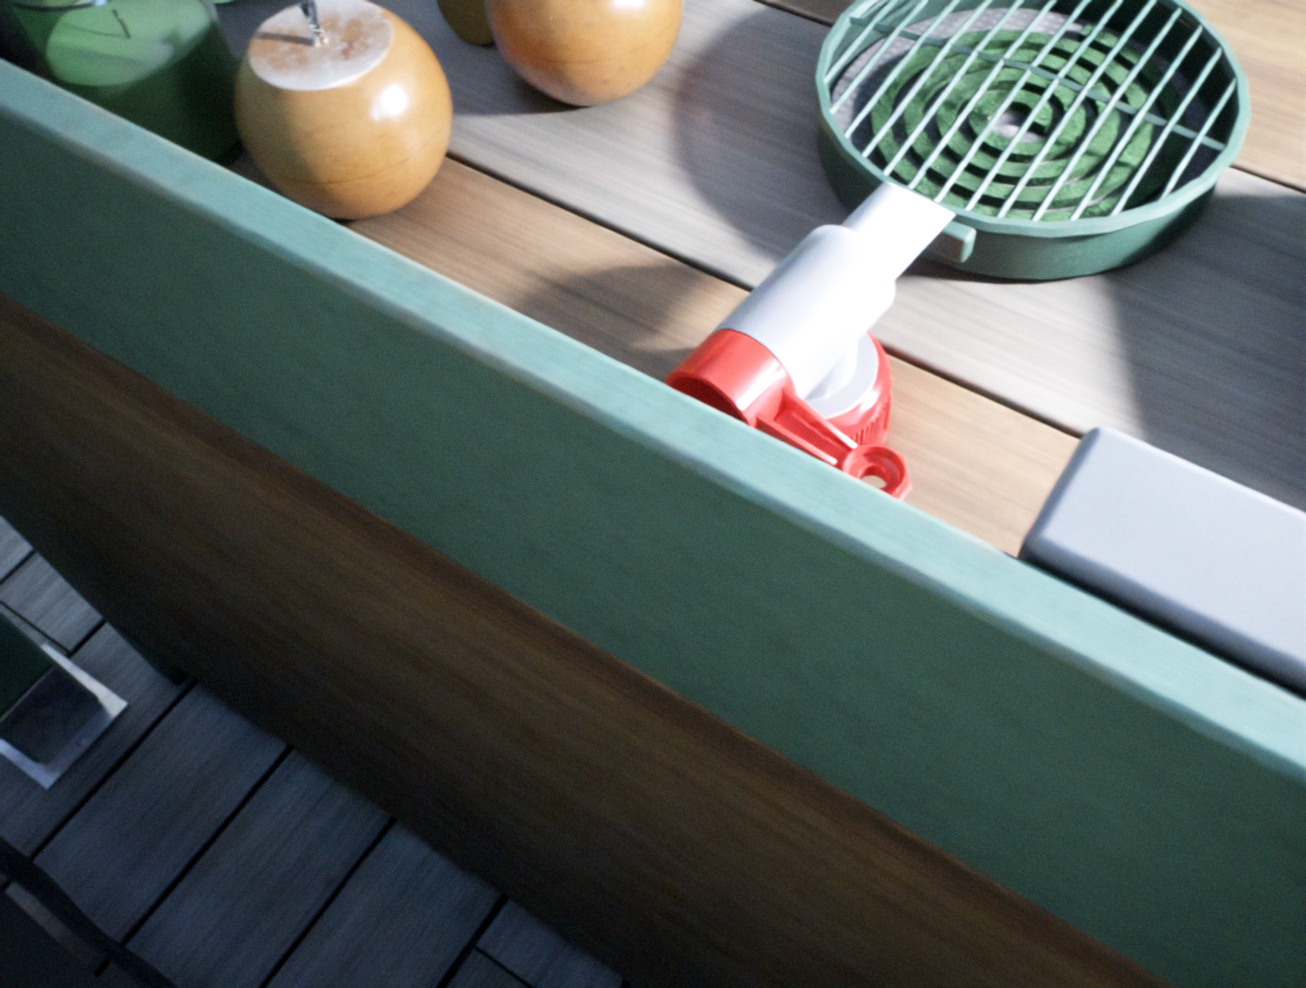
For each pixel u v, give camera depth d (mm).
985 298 432
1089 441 238
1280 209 448
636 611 322
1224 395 404
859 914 428
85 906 1195
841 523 233
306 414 357
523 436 279
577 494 286
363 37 426
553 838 673
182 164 299
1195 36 458
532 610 375
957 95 473
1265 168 460
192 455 485
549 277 449
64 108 314
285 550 518
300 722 936
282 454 403
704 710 353
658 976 851
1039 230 409
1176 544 224
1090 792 249
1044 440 398
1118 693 214
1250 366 410
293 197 443
